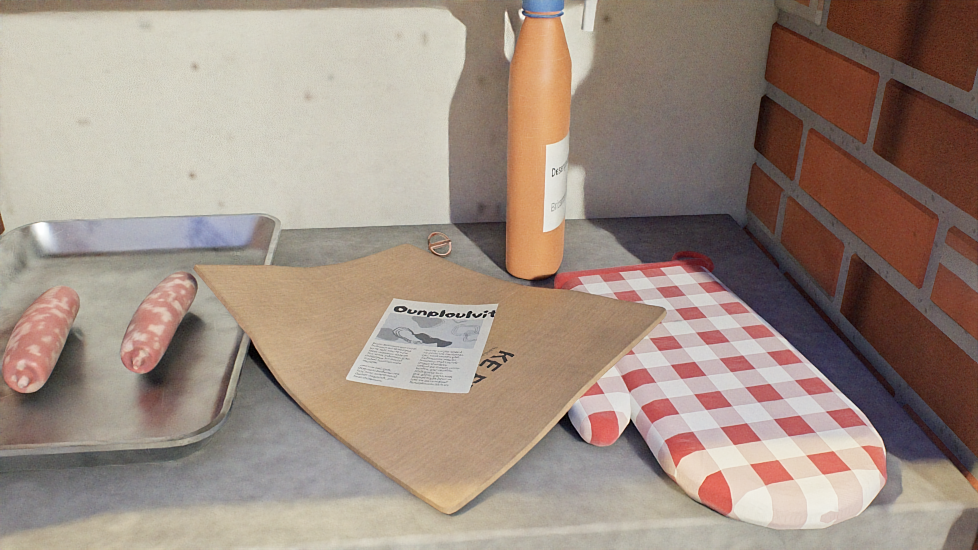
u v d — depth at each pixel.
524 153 0.676
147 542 0.458
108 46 0.739
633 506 0.483
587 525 0.470
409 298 0.690
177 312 0.633
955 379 0.536
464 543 0.464
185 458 0.519
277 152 0.793
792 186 0.755
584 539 0.471
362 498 0.488
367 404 0.561
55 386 0.586
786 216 0.765
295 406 0.567
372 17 0.748
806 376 0.552
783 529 0.481
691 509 0.481
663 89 0.800
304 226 0.827
